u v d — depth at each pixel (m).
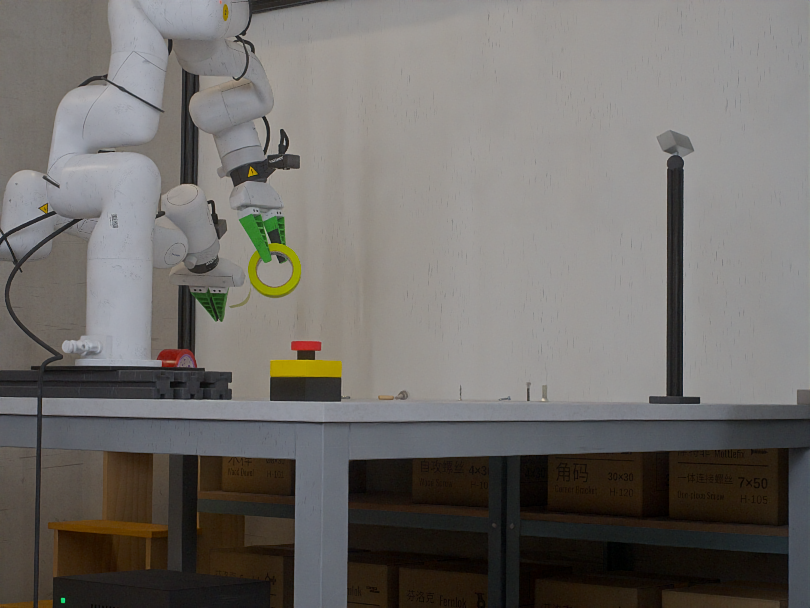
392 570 4.274
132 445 2.593
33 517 5.452
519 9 3.829
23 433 2.756
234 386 4.340
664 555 4.243
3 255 2.993
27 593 5.429
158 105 2.767
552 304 3.743
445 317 3.919
